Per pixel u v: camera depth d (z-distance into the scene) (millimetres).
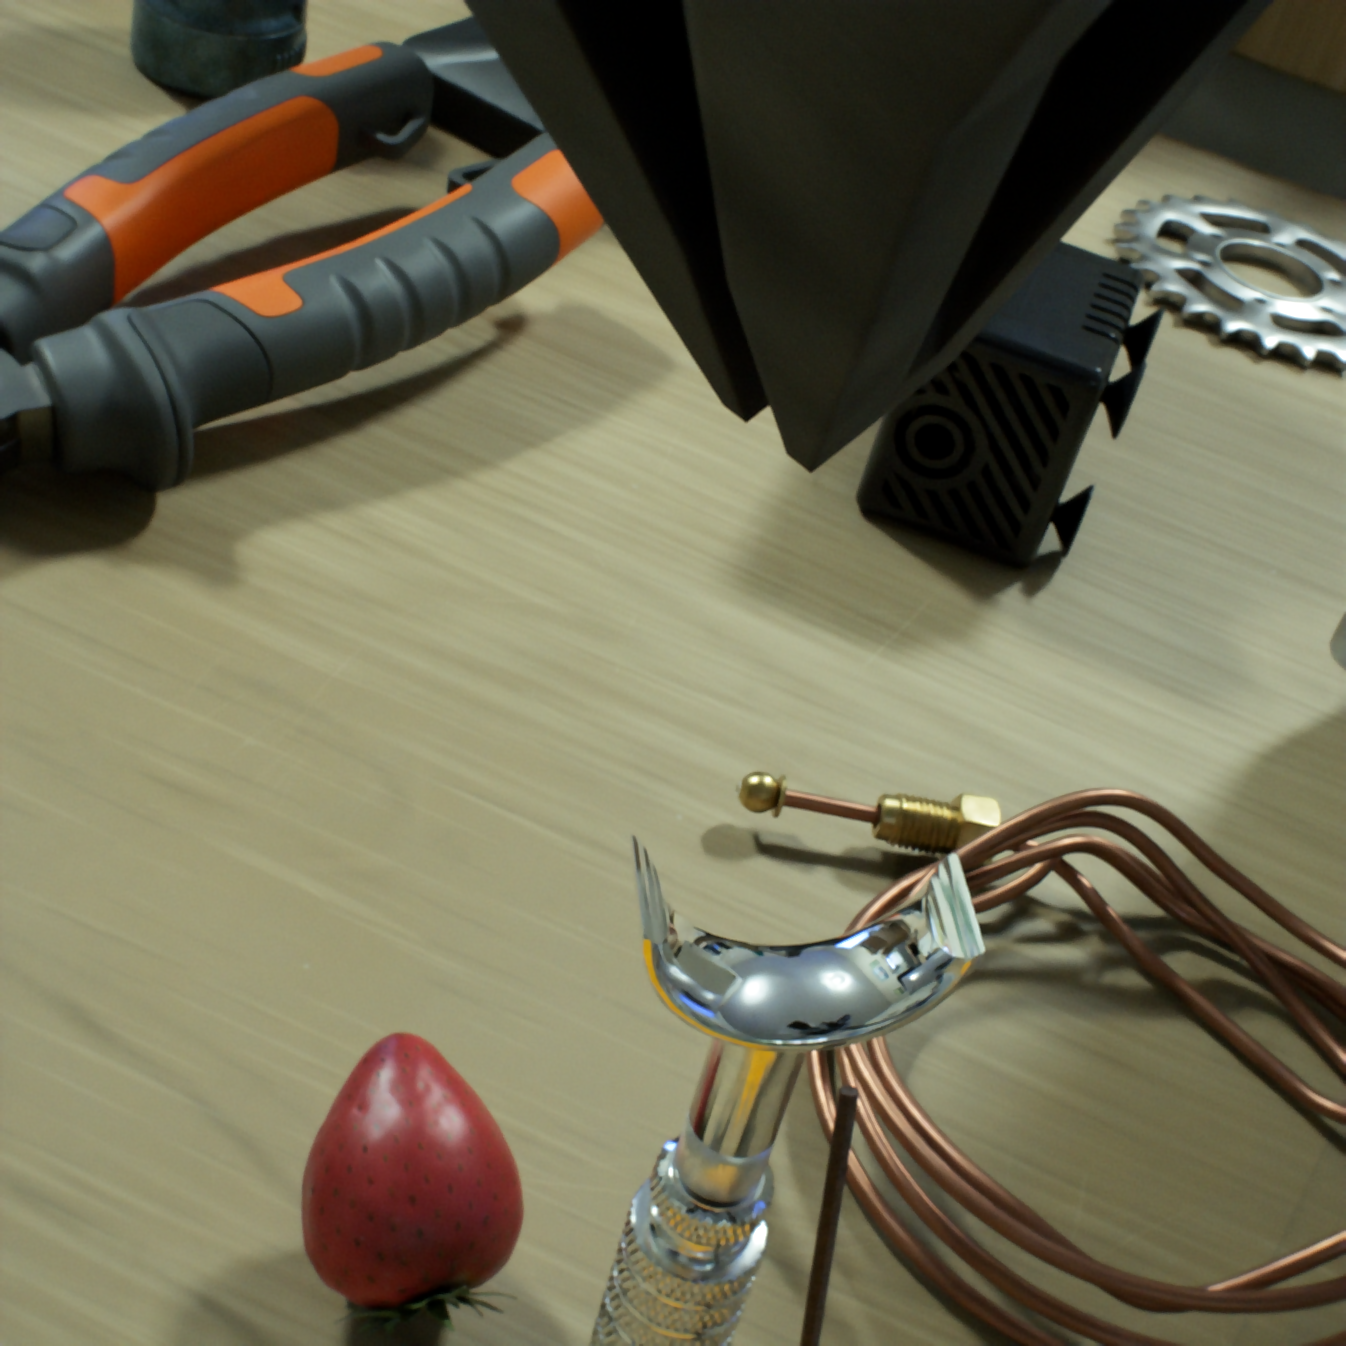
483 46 449
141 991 257
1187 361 447
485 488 354
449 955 273
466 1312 233
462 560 337
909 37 54
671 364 398
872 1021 172
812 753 320
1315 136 578
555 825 296
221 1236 234
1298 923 294
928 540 372
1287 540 400
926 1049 279
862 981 174
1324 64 541
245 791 287
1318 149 580
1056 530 372
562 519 352
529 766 304
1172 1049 289
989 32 51
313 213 411
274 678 306
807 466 96
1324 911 319
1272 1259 265
